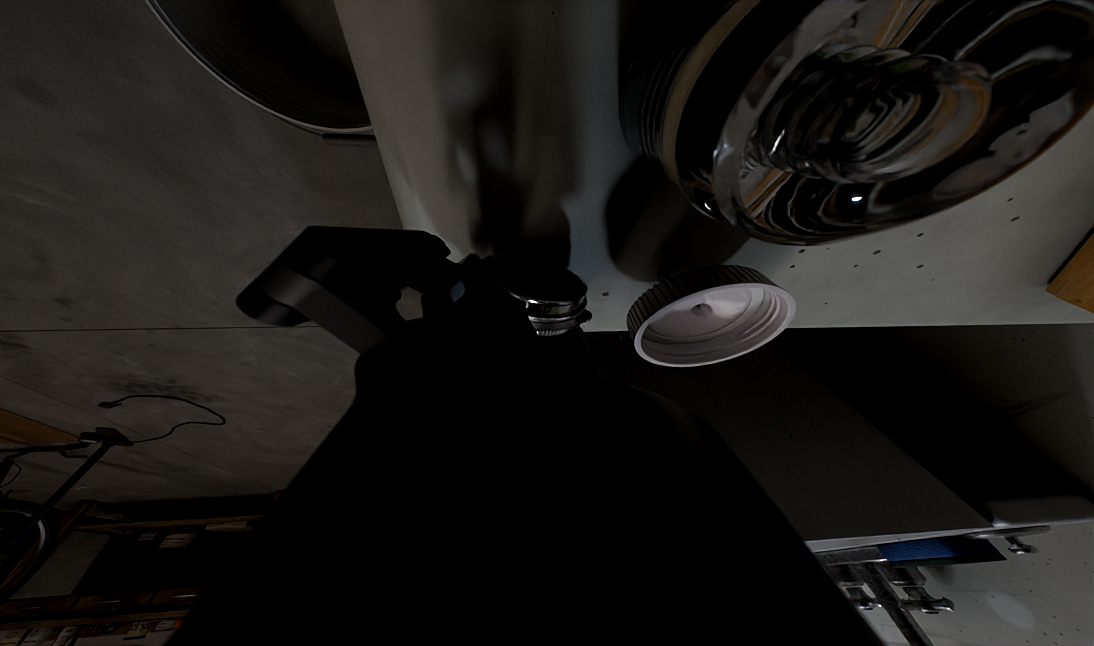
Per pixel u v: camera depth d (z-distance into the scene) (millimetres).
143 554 2674
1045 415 382
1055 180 159
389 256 76
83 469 1616
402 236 91
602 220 161
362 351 69
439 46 106
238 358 1292
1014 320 255
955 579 464
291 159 730
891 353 532
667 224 165
